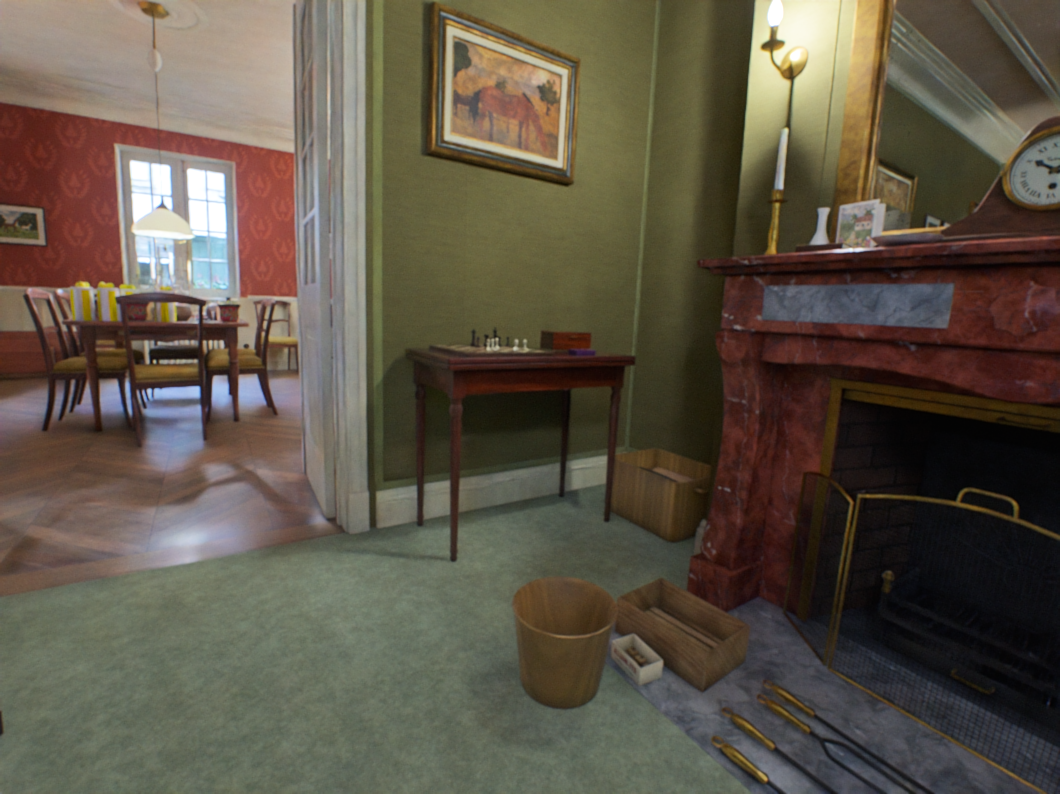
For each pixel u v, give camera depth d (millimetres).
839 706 1175
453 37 1887
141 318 3210
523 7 2050
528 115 2121
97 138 5338
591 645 1110
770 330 1384
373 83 1782
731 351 1468
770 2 1556
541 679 1137
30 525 1899
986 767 1008
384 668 1251
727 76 2142
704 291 2313
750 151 1651
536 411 2423
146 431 3340
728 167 2168
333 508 2110
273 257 6493
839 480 1470
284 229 6510
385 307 1942
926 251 1005
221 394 4779
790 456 1535
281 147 6315
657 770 995
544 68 2120
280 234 6494
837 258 1154
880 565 1598
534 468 2461
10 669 1158
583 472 2630
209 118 5692
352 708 1118
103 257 5539
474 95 1977
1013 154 957
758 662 1326
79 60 4365
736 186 2141
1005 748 1056
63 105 5116
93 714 1050
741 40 2075
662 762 1014
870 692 1212
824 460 1442
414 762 990
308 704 1122
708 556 1626
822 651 1378
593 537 2059
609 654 1338
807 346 1334
